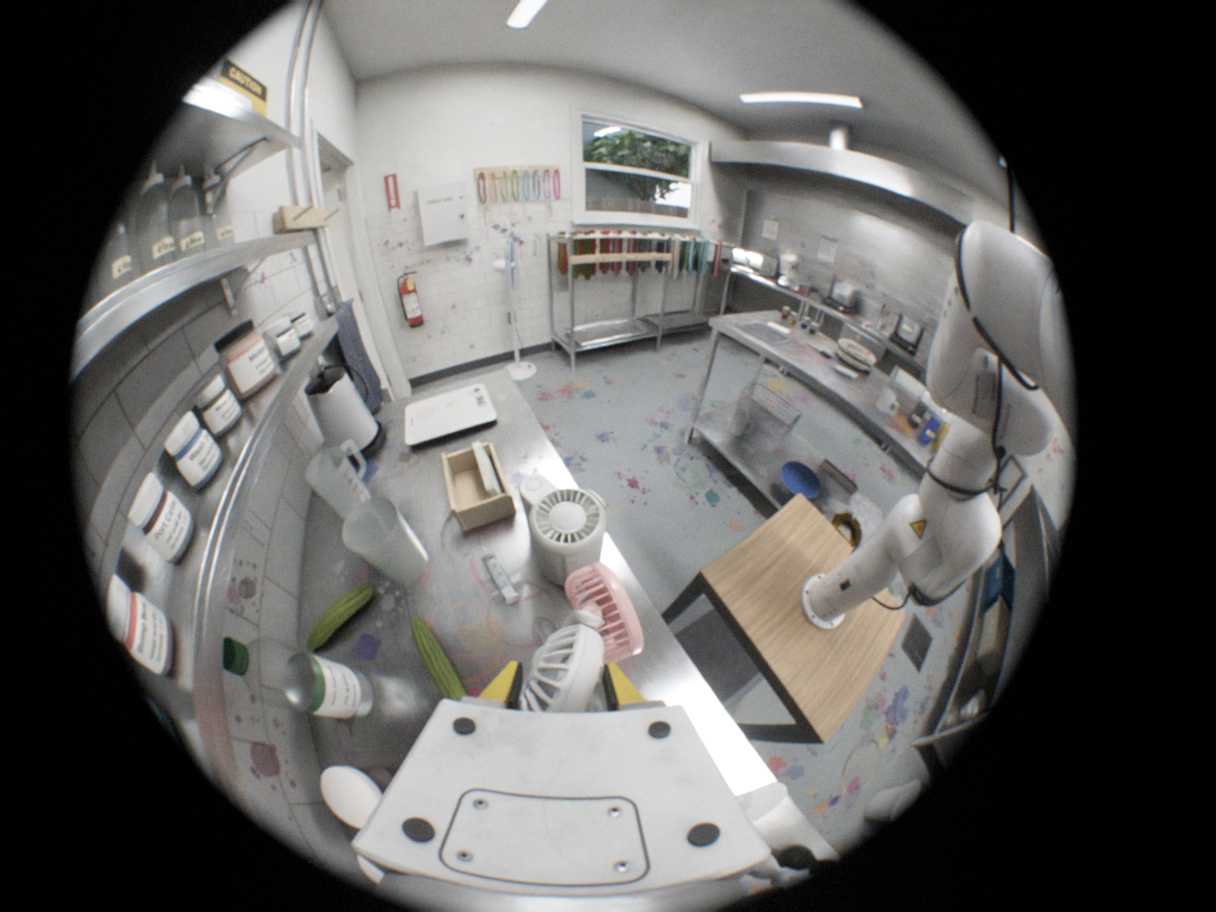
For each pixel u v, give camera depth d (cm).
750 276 265.5
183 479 14.7
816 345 122.1
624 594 22.5
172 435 10.9
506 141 164.9
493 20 57.7
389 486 58.9
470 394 82.4
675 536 143.8
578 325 295.2
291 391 32.2
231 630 15.7
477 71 112.8
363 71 68.2
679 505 158.7
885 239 143.9
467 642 35.9
